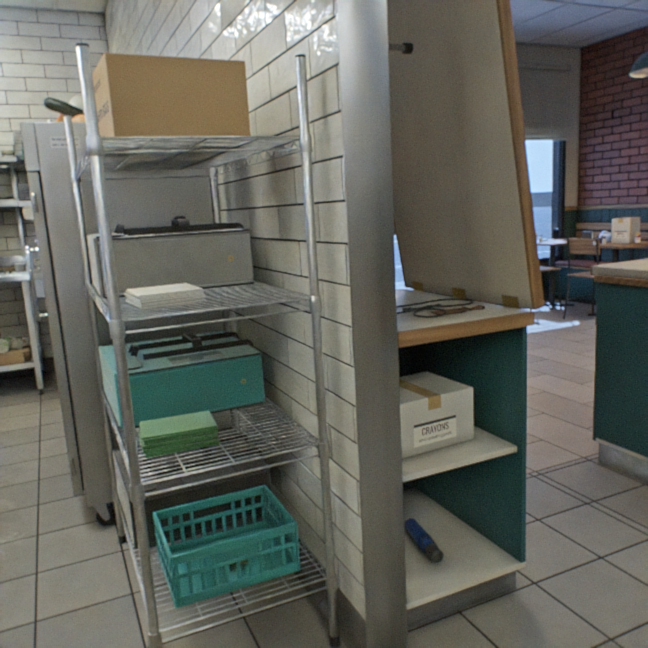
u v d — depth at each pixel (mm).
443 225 2014
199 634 1838
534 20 5864
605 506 2454
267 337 2135
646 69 4865
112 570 2201
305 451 1929
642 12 5804
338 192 1481
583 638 1731
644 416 2589
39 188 2215
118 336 1370
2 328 5008
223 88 1602
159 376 1855
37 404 4286
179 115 1560
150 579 1494
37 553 2347
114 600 2027
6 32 4710
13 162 4558
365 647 1689
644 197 6542
